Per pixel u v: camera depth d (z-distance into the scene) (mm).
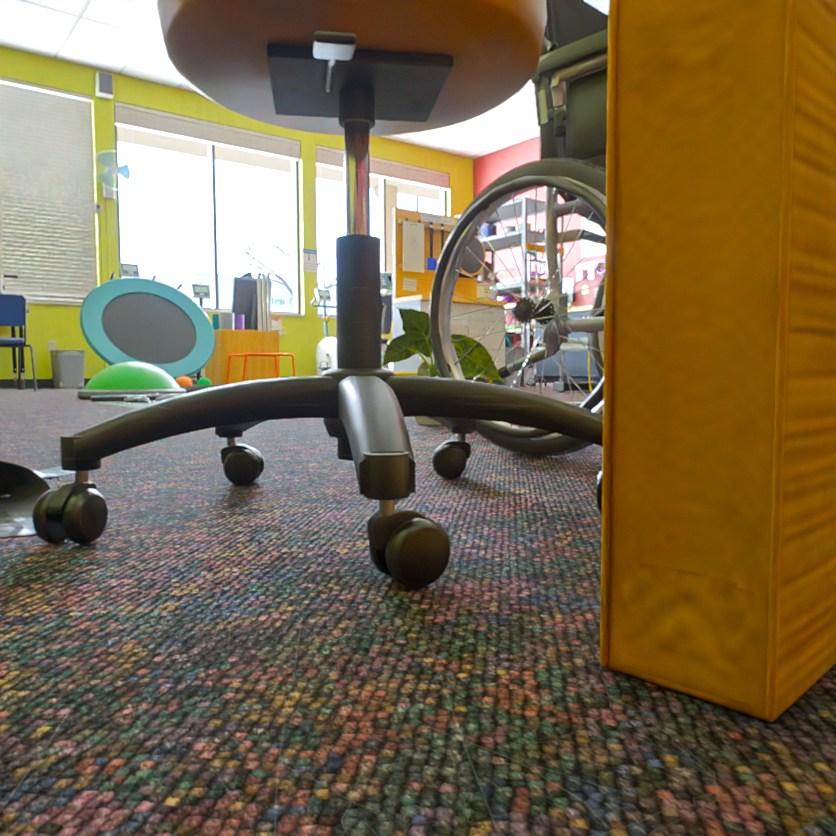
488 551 611
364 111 744
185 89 7833
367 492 499
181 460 1253
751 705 314
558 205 1269
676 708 326
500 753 288
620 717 318
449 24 634
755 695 313
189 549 623
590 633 420
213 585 517
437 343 1394
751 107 305
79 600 485
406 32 649
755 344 308
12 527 711
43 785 267
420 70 702
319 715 321
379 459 492
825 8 311
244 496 887
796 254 298
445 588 508
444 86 772
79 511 623
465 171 10382
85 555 604
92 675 364
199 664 377
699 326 329
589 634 418
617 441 356
